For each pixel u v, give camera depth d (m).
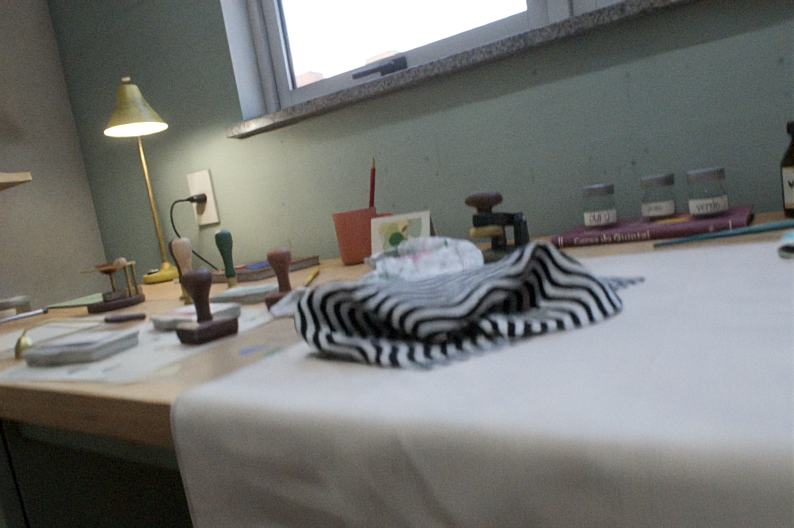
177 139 1.303
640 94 0.769
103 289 1.552
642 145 0.780
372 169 0.908
